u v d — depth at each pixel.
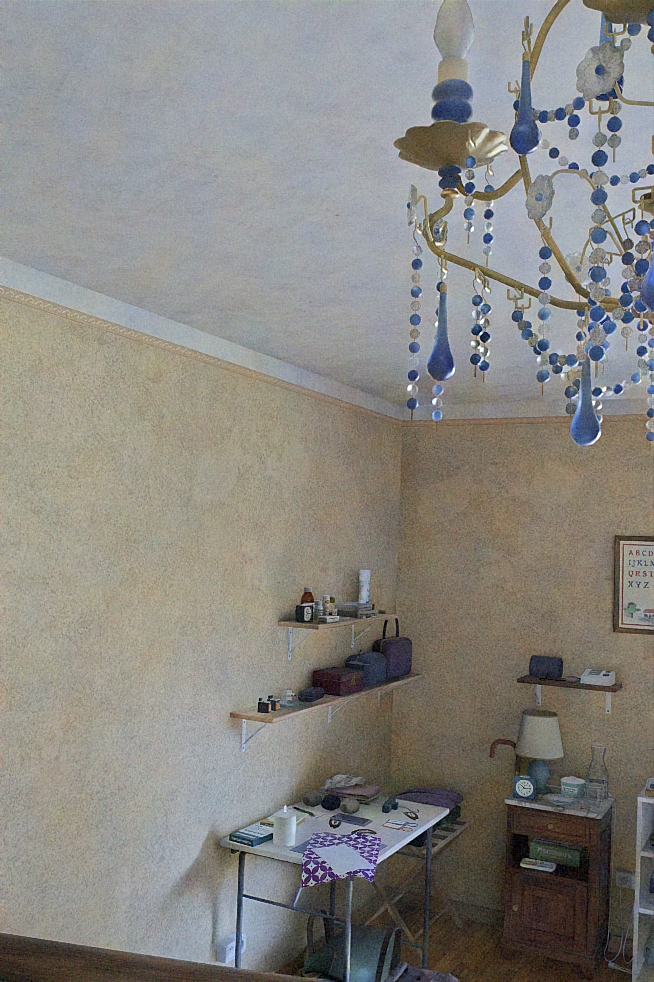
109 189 1.878
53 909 2.558
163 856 3.000
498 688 4.404
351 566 4.217
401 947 4.056
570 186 1.770
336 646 4.092
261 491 3.520
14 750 2.429
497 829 4.361
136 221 2.068
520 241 2.104
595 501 4.248
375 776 4.477
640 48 1.267
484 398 4.374
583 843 3.840
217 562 3.263
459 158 0.735
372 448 4.407
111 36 1.291
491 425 4.504
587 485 4.269
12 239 2.226
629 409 4.201
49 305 2.526
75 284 2.614
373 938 3.583
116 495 2.783
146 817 2.921
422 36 1.263
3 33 1.290
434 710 4.547
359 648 4.302
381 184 1.800
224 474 3.296
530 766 4.134
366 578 4.179
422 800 4.253
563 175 1.719
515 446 4.441
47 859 2.537
